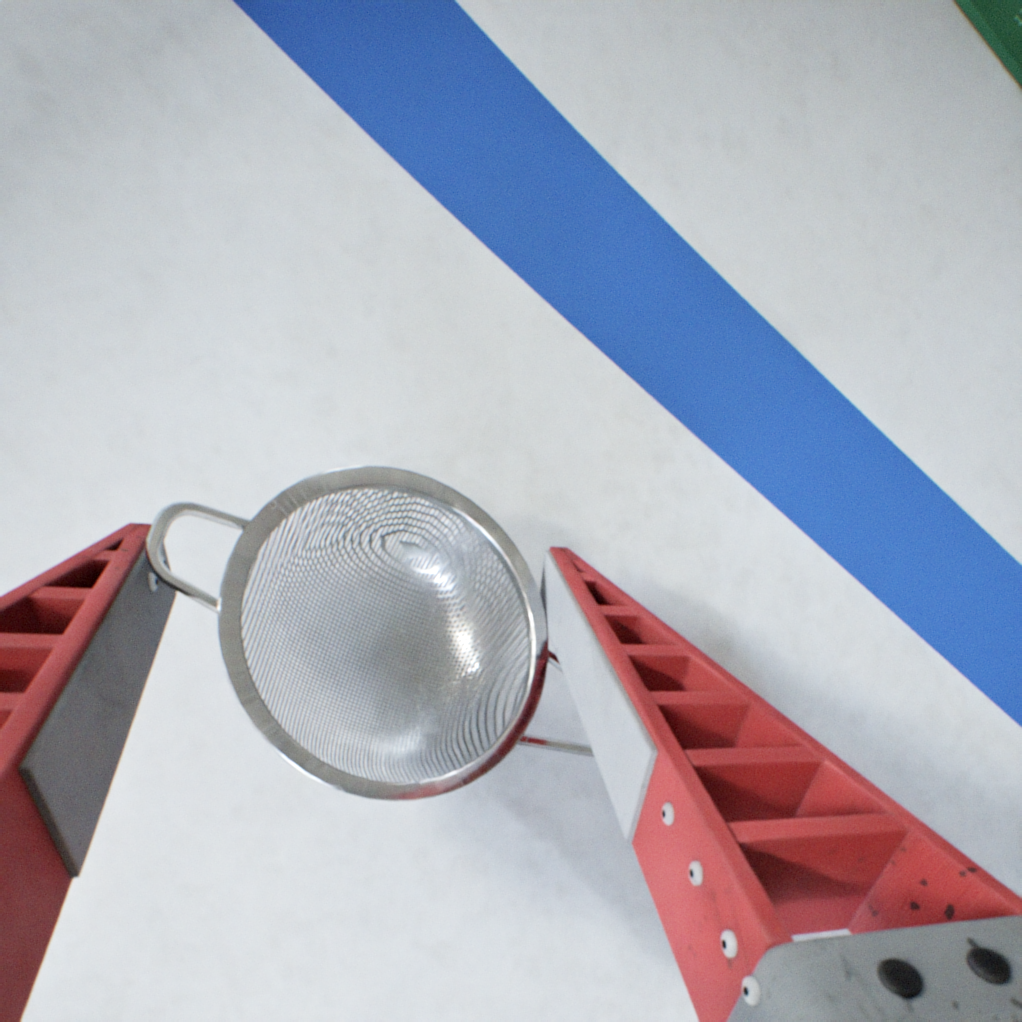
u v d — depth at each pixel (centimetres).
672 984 18.5
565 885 17.9
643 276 18.0
